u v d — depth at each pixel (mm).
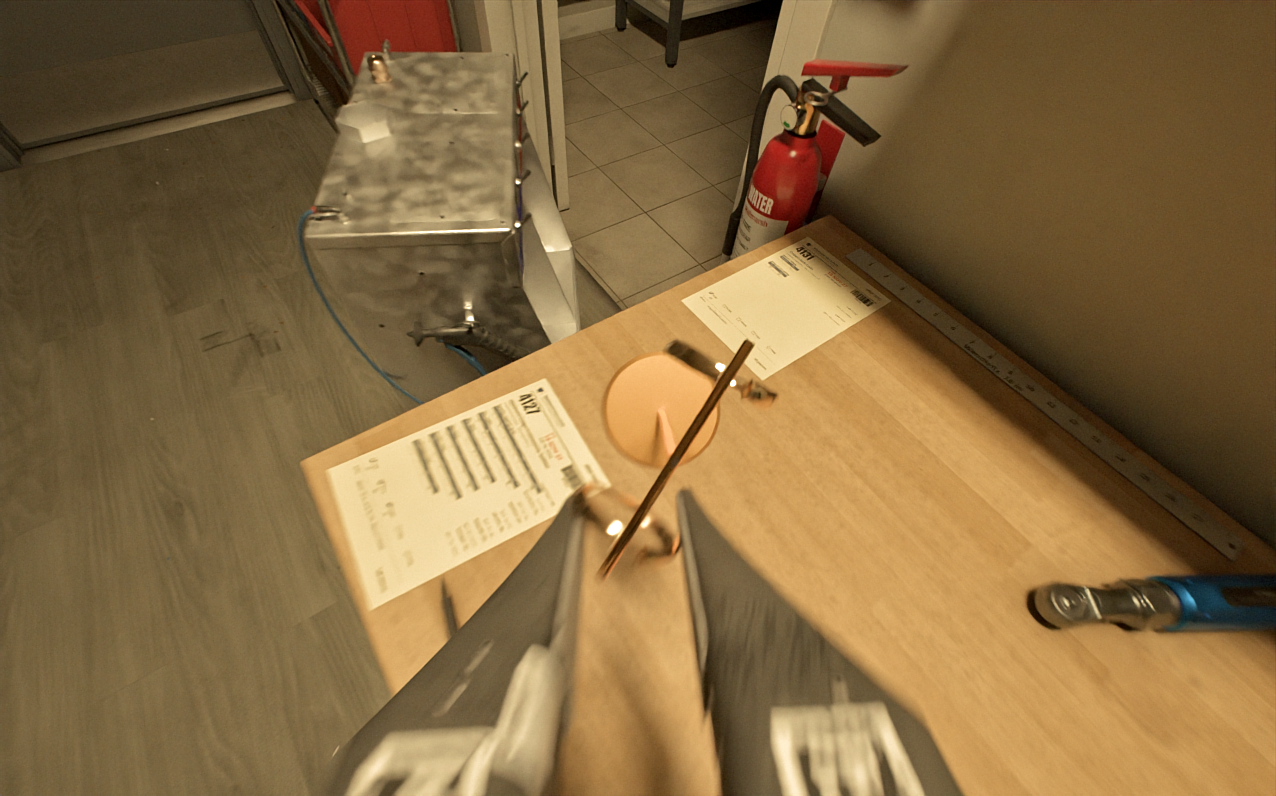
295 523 1253
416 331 713
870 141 575
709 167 2163
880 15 580
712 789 364
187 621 1124
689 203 2023
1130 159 464
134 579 1164
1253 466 490
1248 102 395
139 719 1024
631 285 1759
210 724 1026
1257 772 388
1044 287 568
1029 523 488
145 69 1993
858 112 652
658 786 363
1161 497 509
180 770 985
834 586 446
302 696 1061
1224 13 386
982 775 377
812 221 789
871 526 477
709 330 598
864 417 543
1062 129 494
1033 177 530
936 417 549
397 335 751
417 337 715
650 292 1746
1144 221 475
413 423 509
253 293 1645
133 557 1190
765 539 465
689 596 124
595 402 535
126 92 2007
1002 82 516
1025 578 459
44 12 1762
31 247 1700
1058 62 475
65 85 1905
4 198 1820
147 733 1013
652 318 603
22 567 1165
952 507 493
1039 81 492
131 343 1514
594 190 2034
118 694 1045
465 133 733
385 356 785
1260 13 373
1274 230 413
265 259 1730
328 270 643
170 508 1256
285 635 1120
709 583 114
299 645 1111
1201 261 456
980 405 561
